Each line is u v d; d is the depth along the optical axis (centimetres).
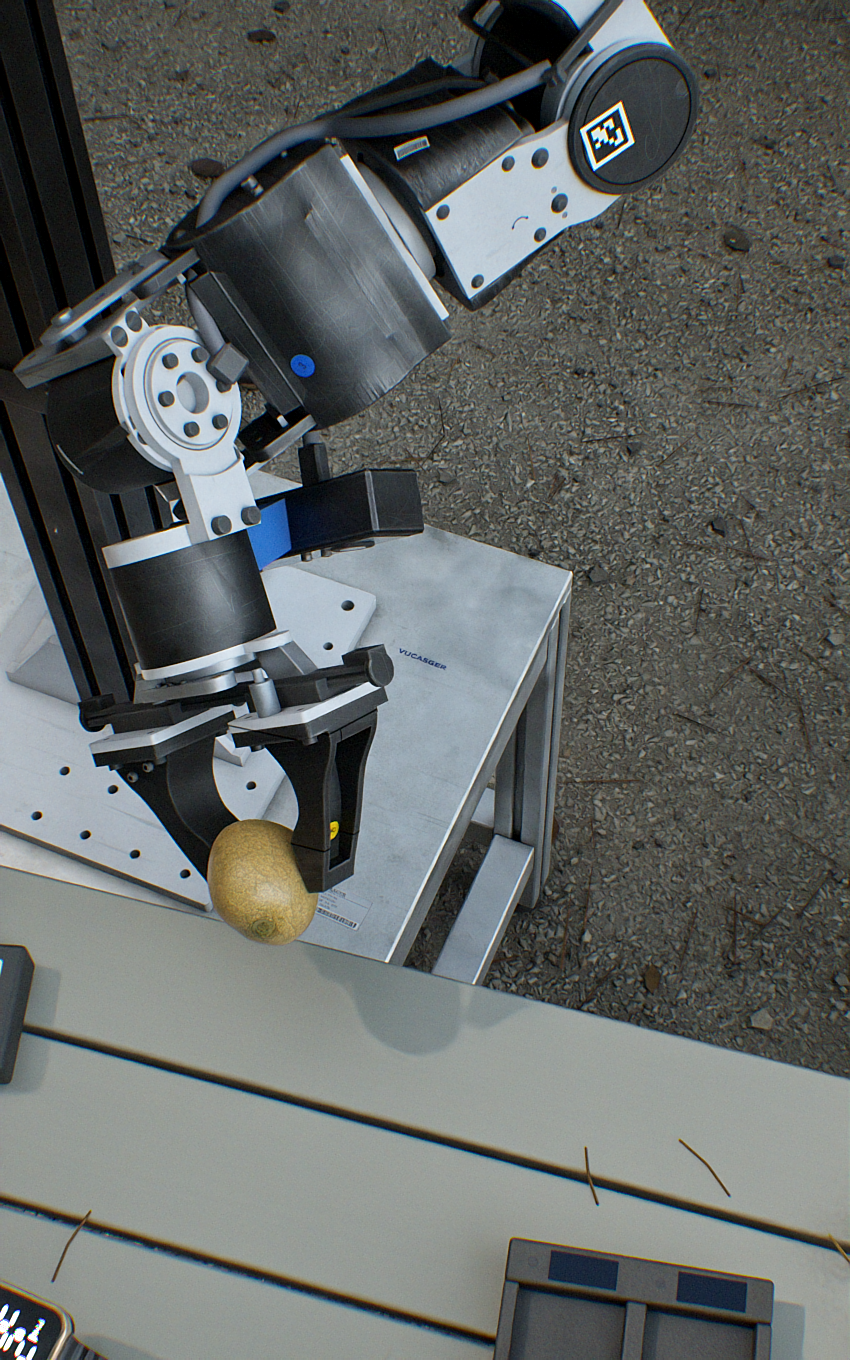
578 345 194.4
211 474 64.7
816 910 155.1
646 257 201.9
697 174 209.6
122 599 66.2
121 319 63.1
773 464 184.0
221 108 218.9
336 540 68.2
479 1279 68.0
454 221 63.4
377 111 65.3
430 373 192.7
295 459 186.3
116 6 231.2
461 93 64.9
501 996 74.6
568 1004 150.8
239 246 62.4
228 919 66.6
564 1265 65.8
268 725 63.6
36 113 73.0
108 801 107.6
